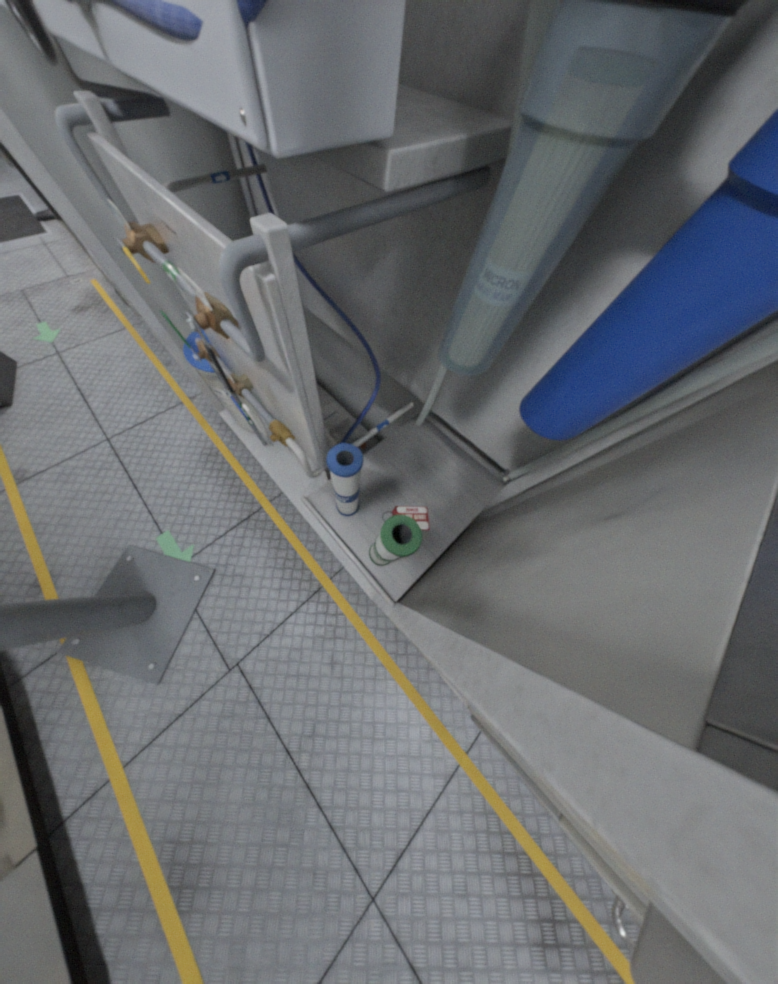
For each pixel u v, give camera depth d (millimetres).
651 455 362
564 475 550
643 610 188
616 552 258
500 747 589
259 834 665
